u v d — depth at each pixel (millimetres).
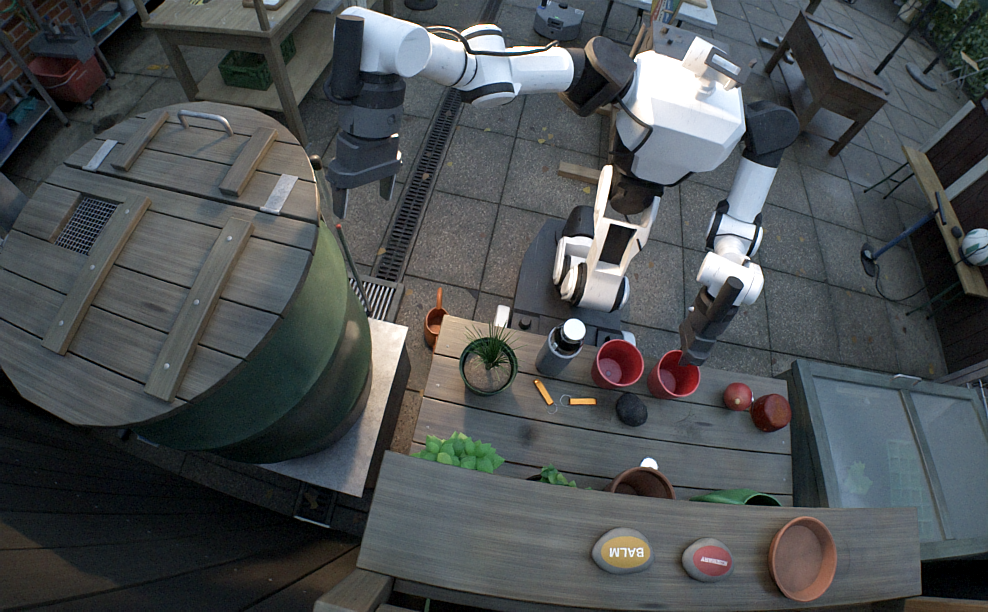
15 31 1829
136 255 528
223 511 1029
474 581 468
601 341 1694
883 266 2430
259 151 629
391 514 495
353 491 1098
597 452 906
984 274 1919
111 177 585
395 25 479
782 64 3223
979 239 1815
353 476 1118
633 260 2164
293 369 664
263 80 2022
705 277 798
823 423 955
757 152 889
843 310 2200
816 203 2609
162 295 507
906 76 4118
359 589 370
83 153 599
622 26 3315
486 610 802
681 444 935
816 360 2013
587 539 509
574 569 488
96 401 423
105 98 2269
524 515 517
